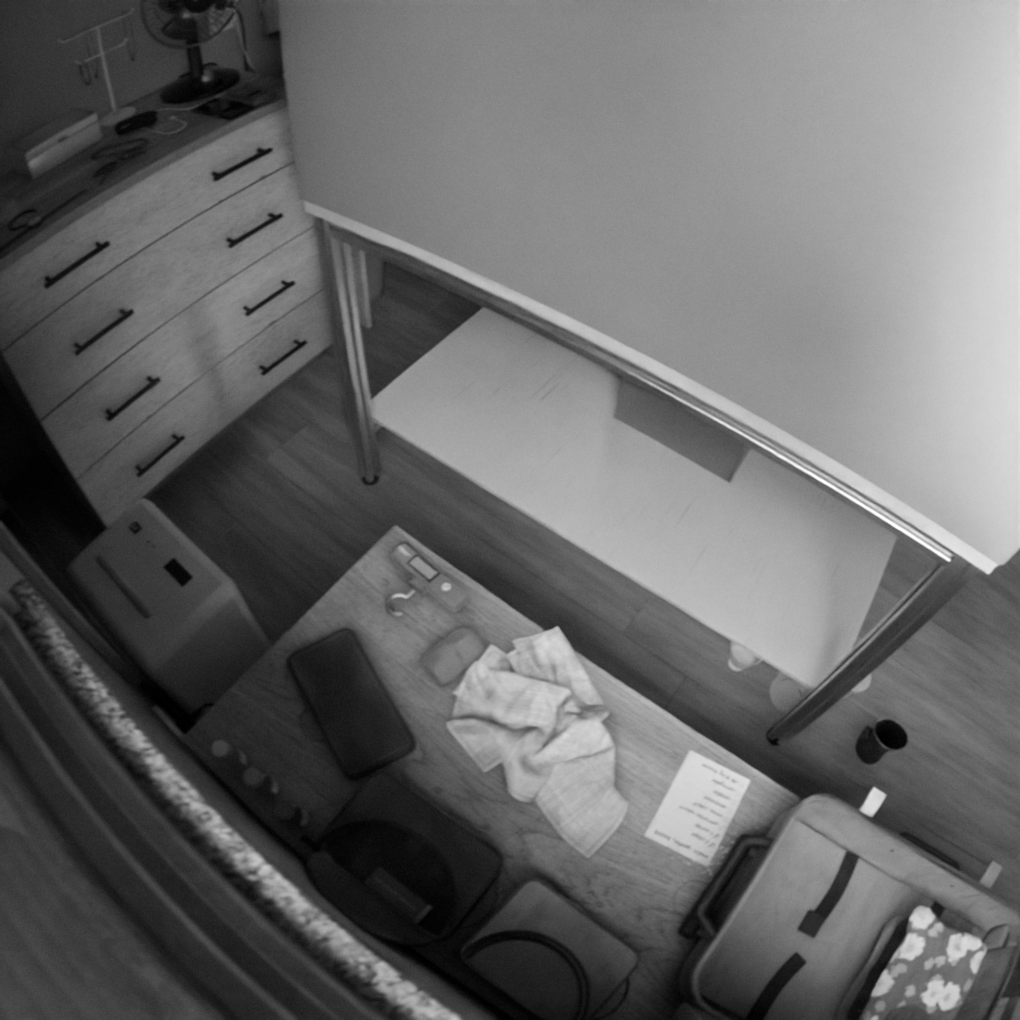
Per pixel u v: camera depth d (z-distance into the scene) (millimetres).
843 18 487
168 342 1503
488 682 1025
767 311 785
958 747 1486
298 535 1750
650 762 980
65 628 777
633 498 1581
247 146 1363
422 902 794
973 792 1414
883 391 752
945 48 446
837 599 1456
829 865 872
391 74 847
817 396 821
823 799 864
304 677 1005
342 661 1024
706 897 795
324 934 403
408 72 829
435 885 858
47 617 517
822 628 1414
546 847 902
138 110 1356
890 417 769
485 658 1059
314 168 1080
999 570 1801
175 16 1165
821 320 746
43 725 438
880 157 568
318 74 916
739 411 926
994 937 755
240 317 1663
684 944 823
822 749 1491
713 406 950
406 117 892
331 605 1098
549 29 676
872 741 1425
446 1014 377
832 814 883
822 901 838
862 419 798
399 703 1013
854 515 1591
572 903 797
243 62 1610
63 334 1229
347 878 774
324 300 1899
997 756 1466
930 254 603
